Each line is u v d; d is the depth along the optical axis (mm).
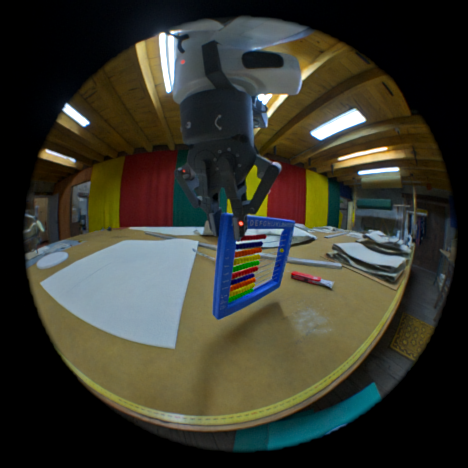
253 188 3342
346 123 1232
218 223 186
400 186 1598
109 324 148
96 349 69
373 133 978
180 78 50
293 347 180
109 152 1817
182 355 153
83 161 1462
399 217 2303
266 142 2748
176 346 170
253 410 61
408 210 1838
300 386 92
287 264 635
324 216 4138
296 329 228
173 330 208
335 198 4222
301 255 786
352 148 1889
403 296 828
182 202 2957
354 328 180
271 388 100
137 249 711
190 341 190
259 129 1970
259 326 247
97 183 2109
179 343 179
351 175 3483
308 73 533
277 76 50
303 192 3777
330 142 2001
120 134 1525
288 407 58
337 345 154
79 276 239
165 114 1473
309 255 785
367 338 133
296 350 171
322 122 1533
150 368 103
